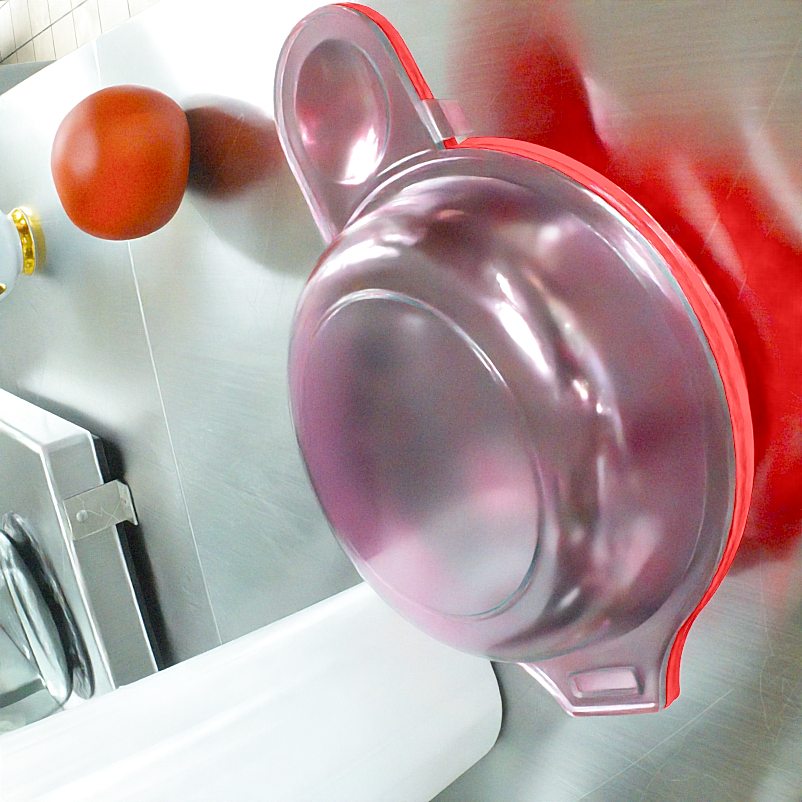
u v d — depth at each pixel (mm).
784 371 182
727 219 183
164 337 421
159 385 443
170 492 475
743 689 214
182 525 477
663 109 186
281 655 270
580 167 173
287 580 397
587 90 200
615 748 260
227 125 324
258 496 394
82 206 322
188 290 387
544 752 289
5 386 704
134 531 545
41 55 2760
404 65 195
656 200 195
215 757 232
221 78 318
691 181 187
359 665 271
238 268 348
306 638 279
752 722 215
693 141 183
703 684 225
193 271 378
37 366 609
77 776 216
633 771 257
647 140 192
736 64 168
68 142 315
